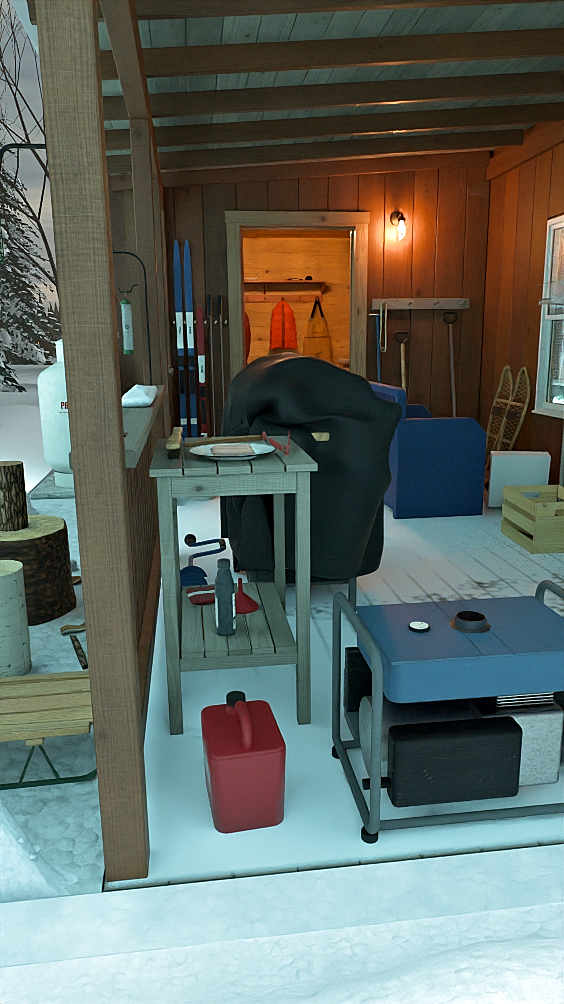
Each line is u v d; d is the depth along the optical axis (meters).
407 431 4.397
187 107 3.790
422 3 2.735
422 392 6.197
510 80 3.967
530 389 5.315
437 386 6.202
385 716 1.669
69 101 1.170
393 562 3.649
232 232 5.683
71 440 1.295
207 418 6.011
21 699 1.974
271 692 2.316
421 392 6.196
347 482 2.598
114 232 5.589
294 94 3.843
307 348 9.143
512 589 3.234
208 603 2.389
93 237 1.221
